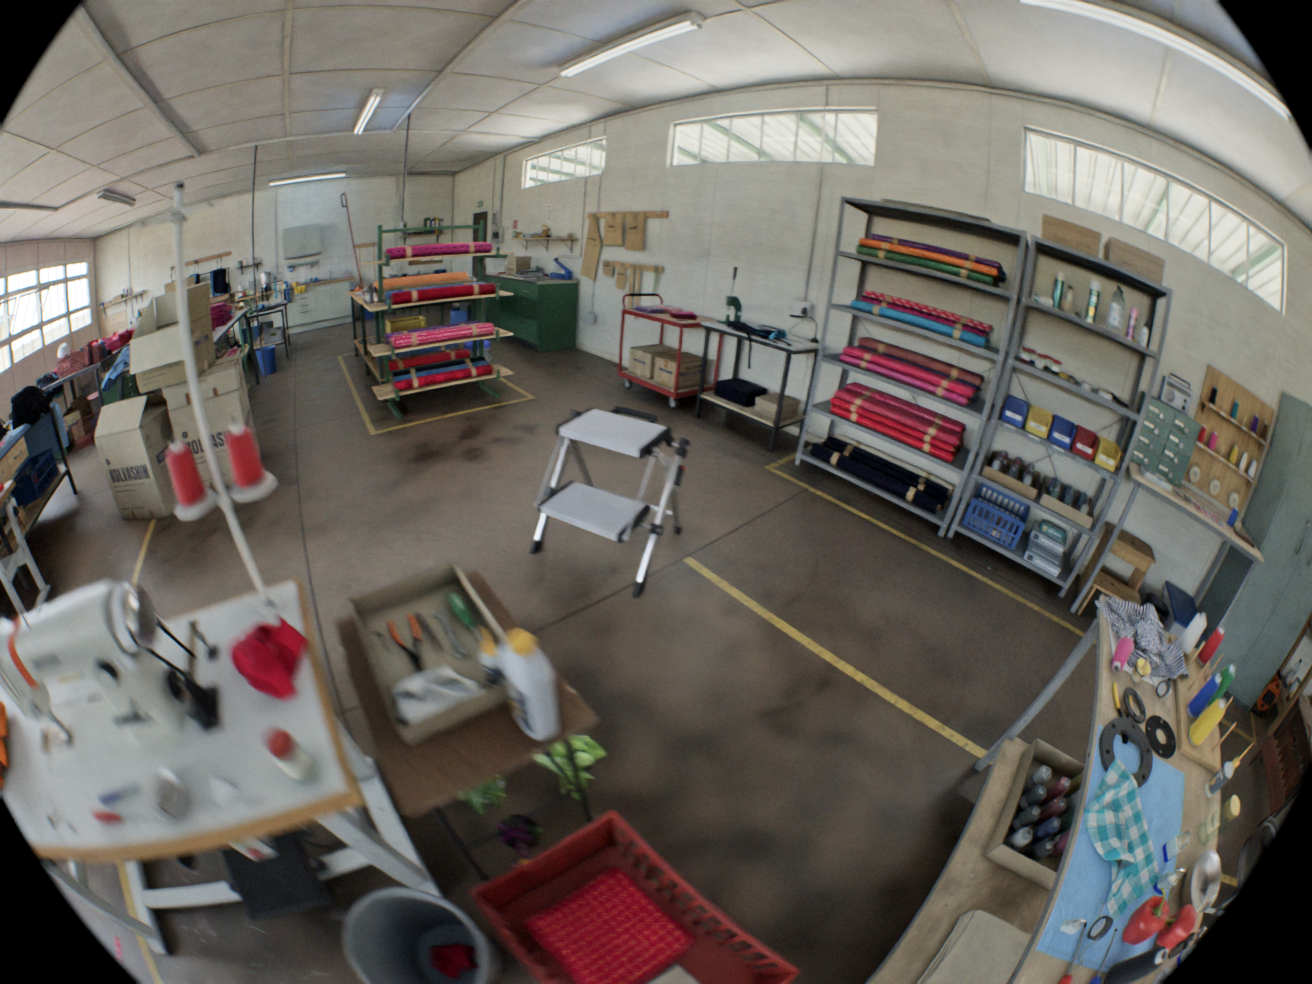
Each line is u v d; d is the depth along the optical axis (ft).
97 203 5.936
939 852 2.787
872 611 6.248
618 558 7.103
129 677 0.987
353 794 1.413
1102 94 3.238
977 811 2.613
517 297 18.613
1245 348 2.740
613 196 15.416
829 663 5.350
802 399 11.960
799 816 3.460
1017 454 7.829
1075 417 6.596
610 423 6.578
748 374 13.136
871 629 5.903
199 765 1.128
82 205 4.962
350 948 1.197
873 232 9.115
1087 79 3.161
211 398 6.516
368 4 4.276
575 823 3.349
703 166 12.127
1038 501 6.640
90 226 7.471
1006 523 7.821
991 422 7.022
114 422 4.707
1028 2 2.188
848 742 4.241
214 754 1.235
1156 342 4.702
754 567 7.133
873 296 8.885
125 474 5.066
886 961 1.568
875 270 9.396
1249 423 2.917
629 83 10.633
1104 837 0.837
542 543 7.137
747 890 2.770
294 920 1.561
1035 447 7.462
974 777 3.518
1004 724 4.100
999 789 2.754
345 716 3.849
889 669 5.204
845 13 4.957
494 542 7.138
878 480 9.141
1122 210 4.521
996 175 6.418
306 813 1.241
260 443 9.294
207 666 1.676
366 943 1.378
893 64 6.392
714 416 13.143
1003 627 5.747
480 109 12.664
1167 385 4.412
